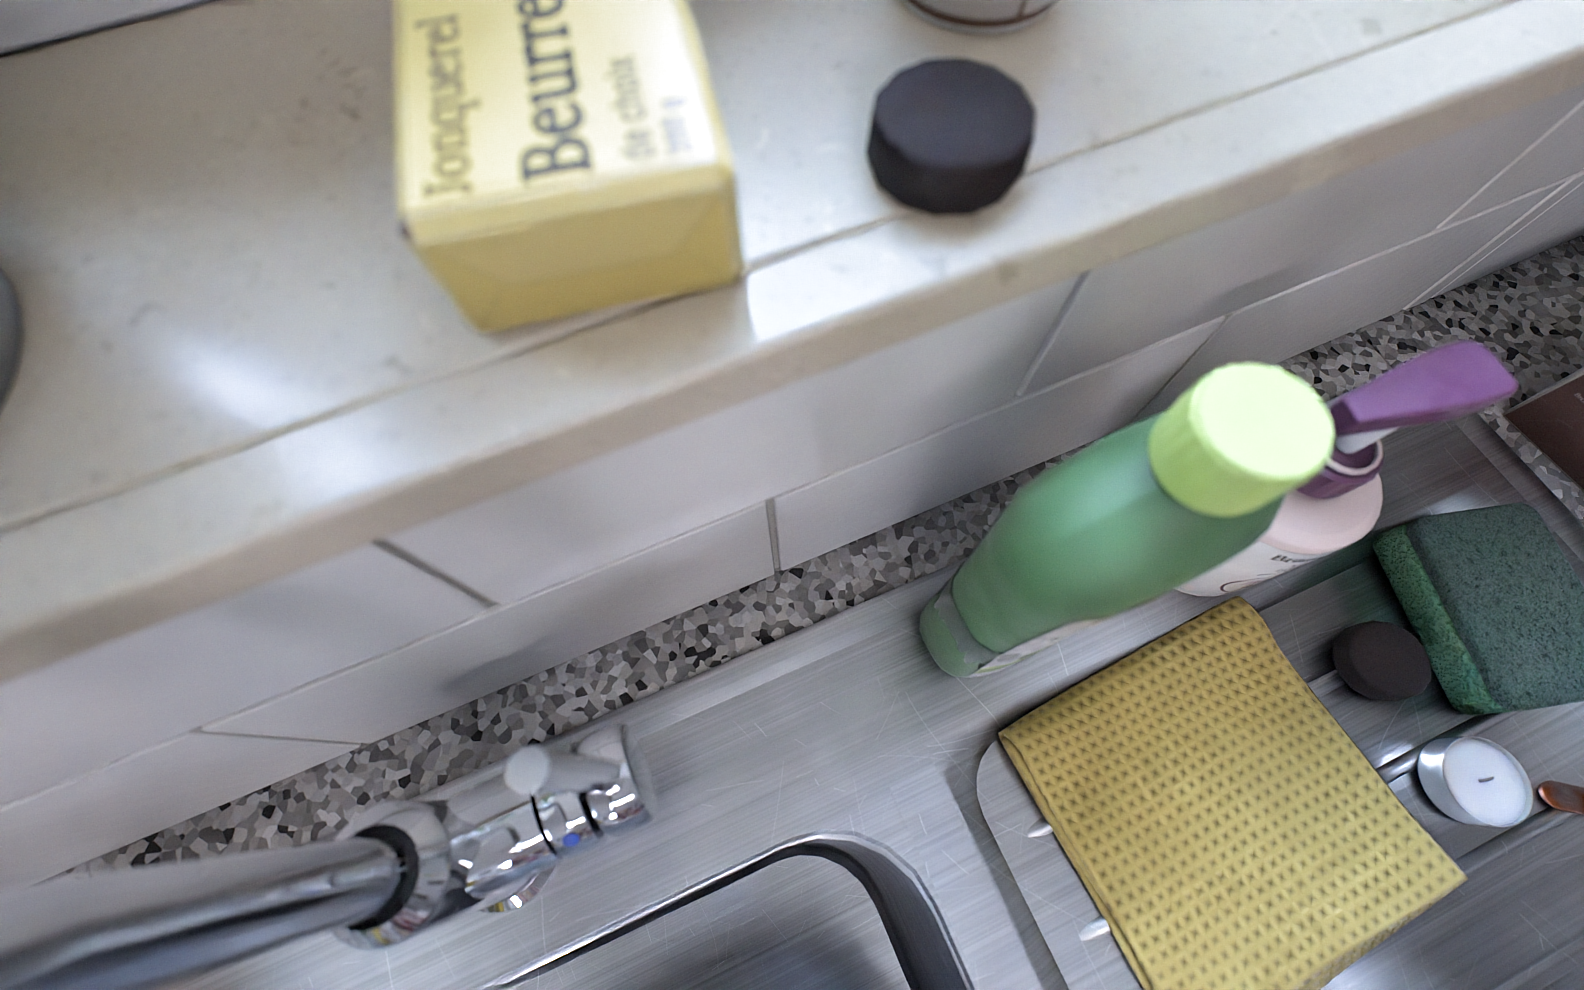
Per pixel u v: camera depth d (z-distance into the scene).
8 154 0.180
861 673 0.356
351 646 0.239
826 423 0.237
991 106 0.158
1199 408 0.157
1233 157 0.173
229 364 0.154
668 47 0.142
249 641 0.207
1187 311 0.284
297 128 0.182
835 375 0.210
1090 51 0.189
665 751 0.342
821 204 0.169
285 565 0.149
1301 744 0.338
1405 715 0.350
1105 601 0.195
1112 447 0.192
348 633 0.229
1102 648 0.359
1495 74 0.183
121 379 0.153
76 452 0.146
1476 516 0.355
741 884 0.483
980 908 0.314
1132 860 0.318
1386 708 0.351
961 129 0.155
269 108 0.185
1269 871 0.317
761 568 0.357
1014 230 0.165
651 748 0.343
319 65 0.192
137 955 0.132
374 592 0.212
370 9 0.201
